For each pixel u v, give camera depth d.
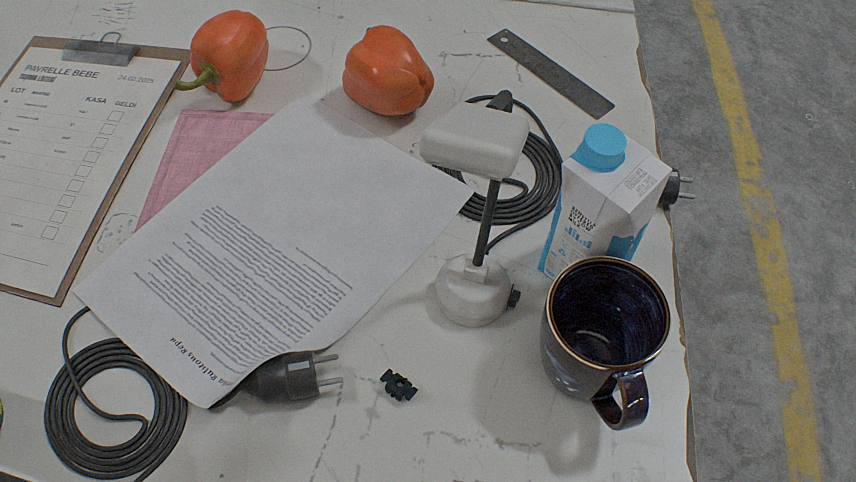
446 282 0.542
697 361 1.370
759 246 1.540
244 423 0.500
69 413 0.491
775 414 1.297
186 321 0.546
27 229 0.589
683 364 0.534
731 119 1.779
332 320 0.551
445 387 0.522
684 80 1.860
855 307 1.444
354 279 0.574
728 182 1.650
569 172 0.474
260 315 0.552
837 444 1.252
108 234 0.594
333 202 0.618
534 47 0.748
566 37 0.761
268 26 0.761
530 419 0.508
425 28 0.762
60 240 0.584
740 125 1.768
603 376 0.448
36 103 0.684
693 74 1.877
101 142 0.652
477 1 0.794
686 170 1.668
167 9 0.781
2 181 0.622
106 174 0.628
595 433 0.501
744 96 1.835
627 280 0.499
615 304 0.523
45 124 0.666
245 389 0.495
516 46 0.745
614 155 0.462
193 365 0.519
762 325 1.418
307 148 0.654
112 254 0.581
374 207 0.617
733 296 1.461
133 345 0.524
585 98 0.702
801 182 1.659
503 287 0.543
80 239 0.585
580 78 0.722
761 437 1.269
